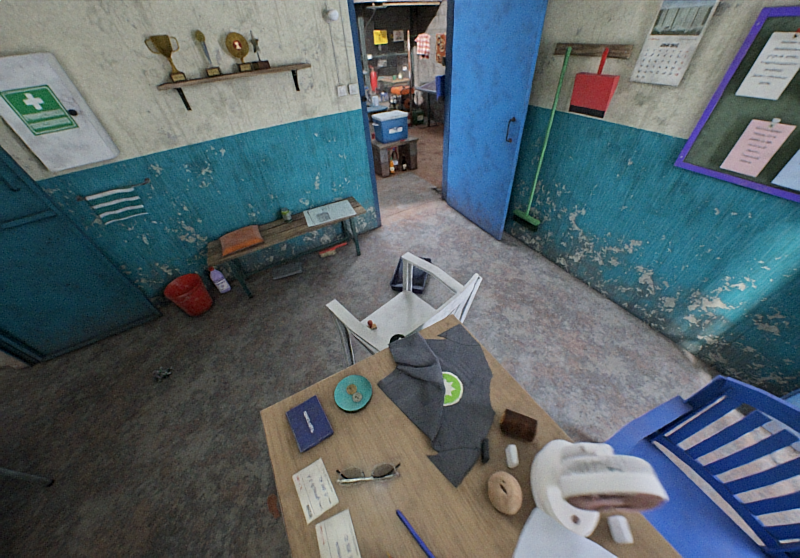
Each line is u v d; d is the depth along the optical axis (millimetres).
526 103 1875
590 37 1514
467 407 676
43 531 1188
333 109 2090
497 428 637
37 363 1905
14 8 1127
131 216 1764
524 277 2301
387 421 664
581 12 1499
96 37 1300
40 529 1193
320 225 2238
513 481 515
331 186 2453
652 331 1836
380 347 1104
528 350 1797
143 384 1746
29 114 1247
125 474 1360
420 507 535
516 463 548
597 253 2019
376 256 2614
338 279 2409
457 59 2241
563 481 400
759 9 991
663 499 346
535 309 2045
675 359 1672
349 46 1893
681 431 900
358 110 2186
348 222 2762
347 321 1208
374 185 2667
